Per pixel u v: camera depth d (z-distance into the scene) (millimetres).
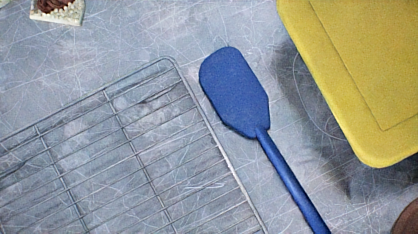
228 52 1108
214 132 1074
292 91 1105
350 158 1084
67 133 1101
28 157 1074
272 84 1108
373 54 1000
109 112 1105
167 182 1084
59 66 1121
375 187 1076
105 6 1137
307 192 1077
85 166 1091
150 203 1079
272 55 1116
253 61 1115
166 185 1083
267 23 1126
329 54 1004
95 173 1089
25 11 1138
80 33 1130
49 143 1099
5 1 1134
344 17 1011
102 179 1087
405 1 1013
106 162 1091
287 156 1087
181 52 1120
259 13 1129
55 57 1123
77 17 1122
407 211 988
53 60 1122
